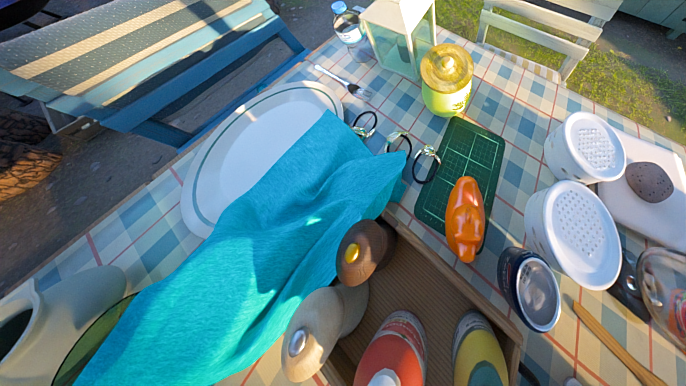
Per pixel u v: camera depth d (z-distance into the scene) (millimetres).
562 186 320
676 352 291
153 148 997
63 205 850
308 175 390
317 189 380
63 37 442
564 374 275
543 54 1498
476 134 467
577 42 805
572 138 369
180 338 214
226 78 733
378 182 395
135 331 215
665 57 1551
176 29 577
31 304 240
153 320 220
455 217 316
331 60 579
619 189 401
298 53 913
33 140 973
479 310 302
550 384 270
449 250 345
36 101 1111
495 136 466
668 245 352
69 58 449
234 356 218
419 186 400
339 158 412
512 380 245
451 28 1621
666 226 369
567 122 383
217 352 211
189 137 673
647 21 1815
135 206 361
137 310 228
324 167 393
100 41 476
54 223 815
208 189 371
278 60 1357
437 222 366
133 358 205
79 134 969
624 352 286
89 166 939
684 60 1542
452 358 250
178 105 640
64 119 1001
